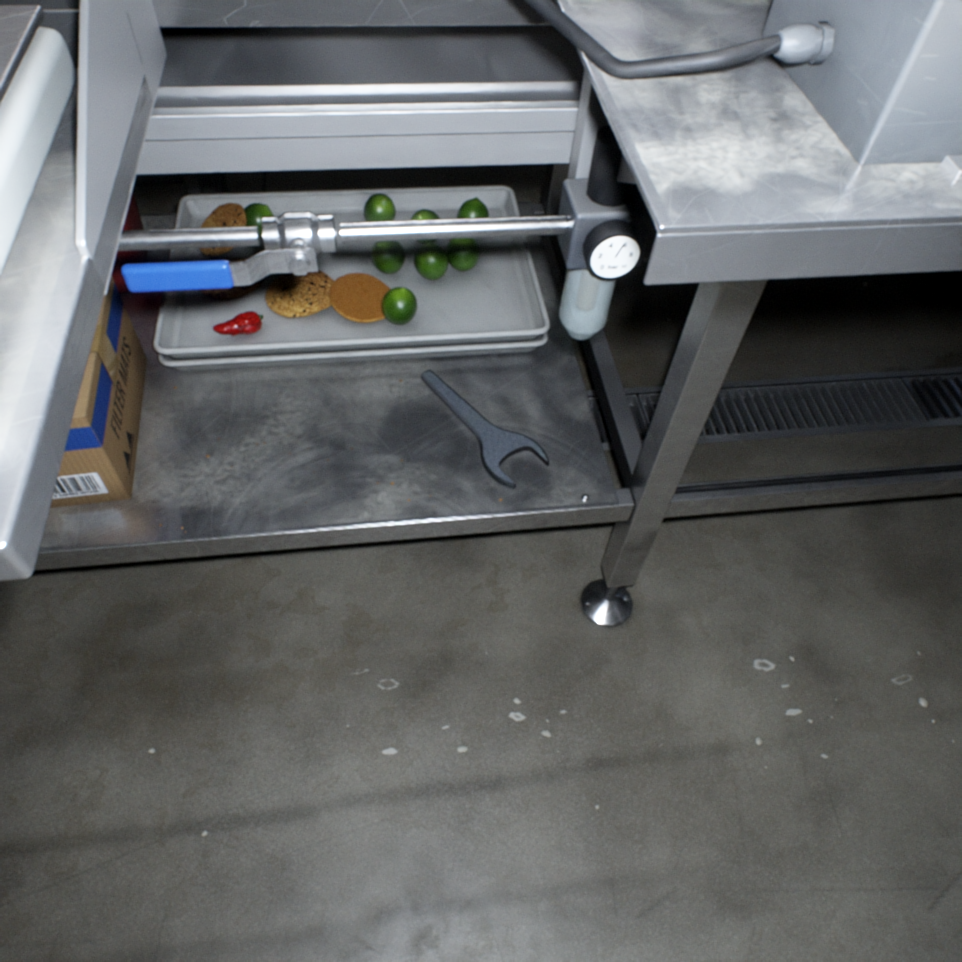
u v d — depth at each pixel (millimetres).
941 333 1746
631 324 1713
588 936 985
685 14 434
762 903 1018
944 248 336
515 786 1094
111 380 953
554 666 1208
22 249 328
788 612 1287
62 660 1175
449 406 1091
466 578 1297
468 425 1069
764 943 990
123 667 1173
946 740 1166
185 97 538
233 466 1017
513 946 974
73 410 299
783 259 329
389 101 559
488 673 1196
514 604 1271
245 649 1200
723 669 1219
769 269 332
